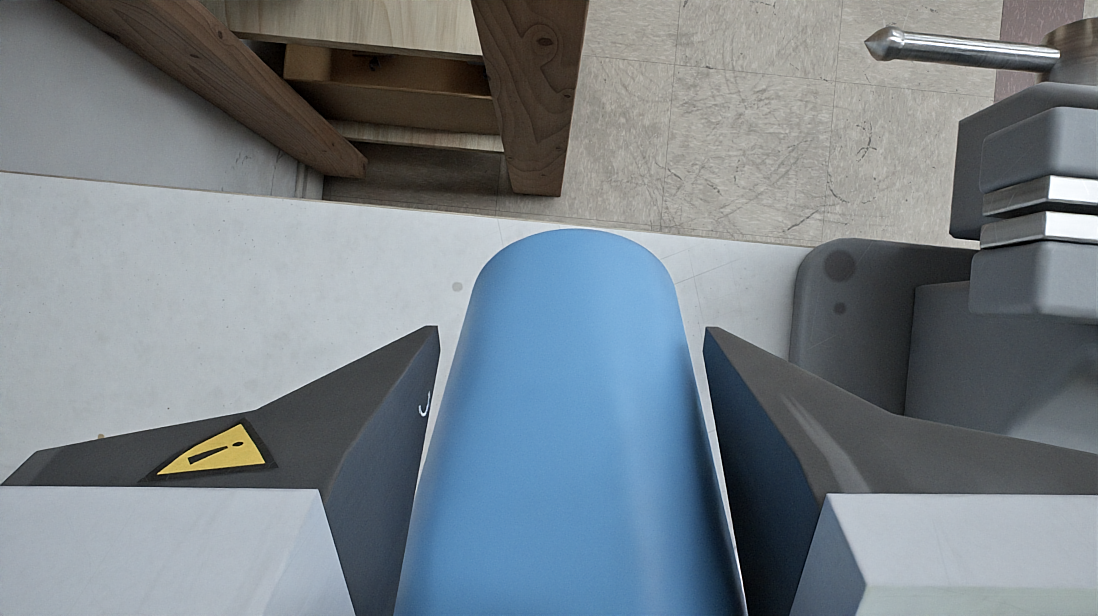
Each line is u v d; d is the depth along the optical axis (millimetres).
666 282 144
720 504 108
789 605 77
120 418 275
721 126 1201
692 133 1199
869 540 61
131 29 585
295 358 277
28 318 274
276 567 59
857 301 270
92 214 275
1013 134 173
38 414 274
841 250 270
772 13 1204
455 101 899
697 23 1200
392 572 95
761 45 1203
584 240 139
